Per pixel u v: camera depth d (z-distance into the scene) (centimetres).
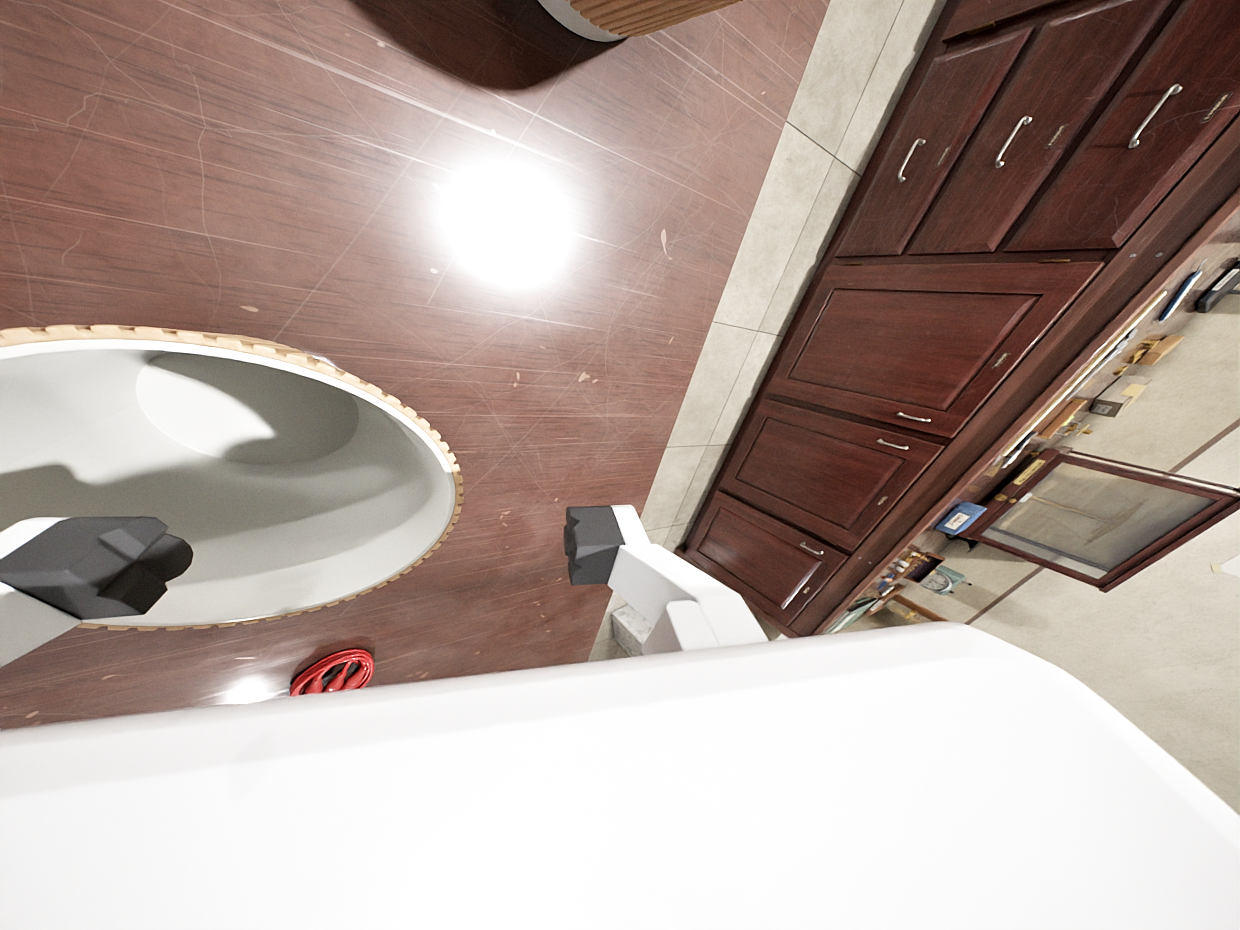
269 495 16.2
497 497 26.5
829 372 137.2
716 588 6.7
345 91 12.5
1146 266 83.3
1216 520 105.4
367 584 12.8
